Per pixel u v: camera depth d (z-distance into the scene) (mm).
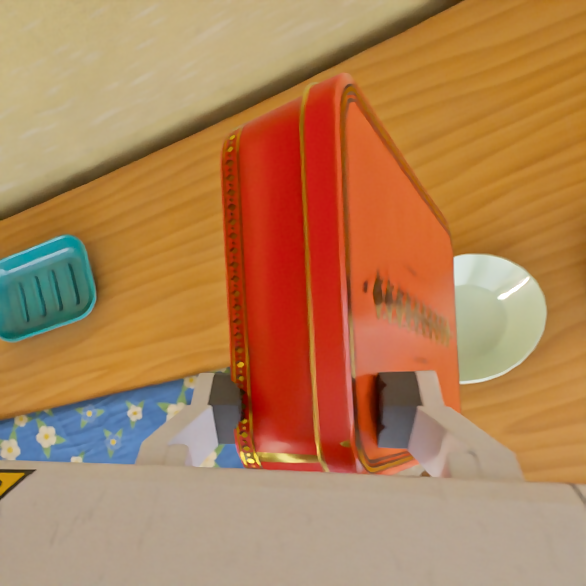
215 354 479
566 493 101
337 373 134
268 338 147
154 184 501
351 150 141
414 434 141
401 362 176
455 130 419
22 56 392
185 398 484
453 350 255
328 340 135
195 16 393
